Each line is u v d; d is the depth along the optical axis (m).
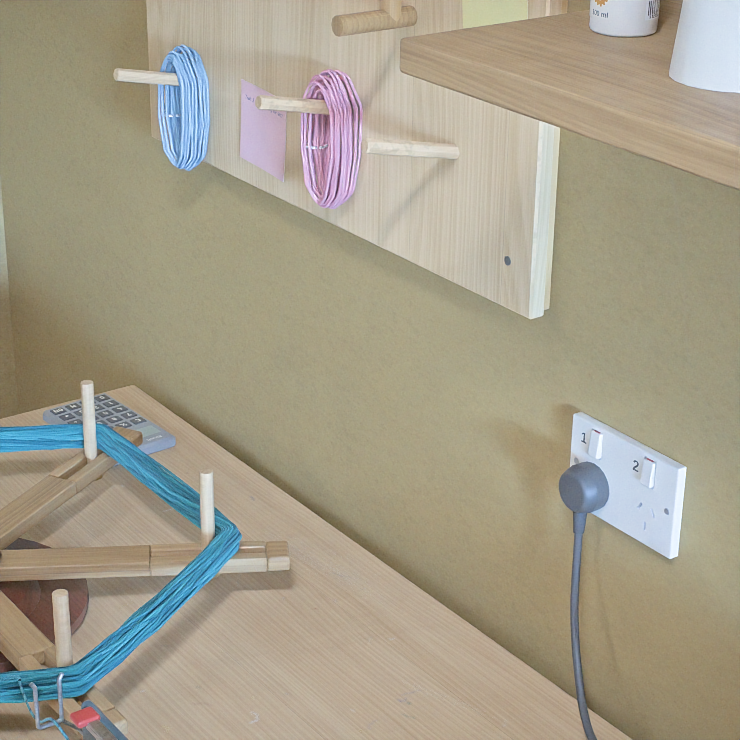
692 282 1.215
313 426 1.693
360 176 1.473
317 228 1.604
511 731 1.344
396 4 1.314
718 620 1.273
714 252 1.191
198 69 1.642
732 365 1.202
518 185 1.302
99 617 1.486
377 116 1.432
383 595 1.526
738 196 1.161
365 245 1.545
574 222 1.305
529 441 1.412
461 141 1.347
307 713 1.362
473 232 1.361
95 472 1.635
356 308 1.581
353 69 1.445
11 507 1.558
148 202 1.874
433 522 1.556
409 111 1.394
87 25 1.898
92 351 2.084
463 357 1.461
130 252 1.938
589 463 1.333
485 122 1.317
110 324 2.024
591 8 1.064
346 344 1.609
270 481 1.790
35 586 1.496
